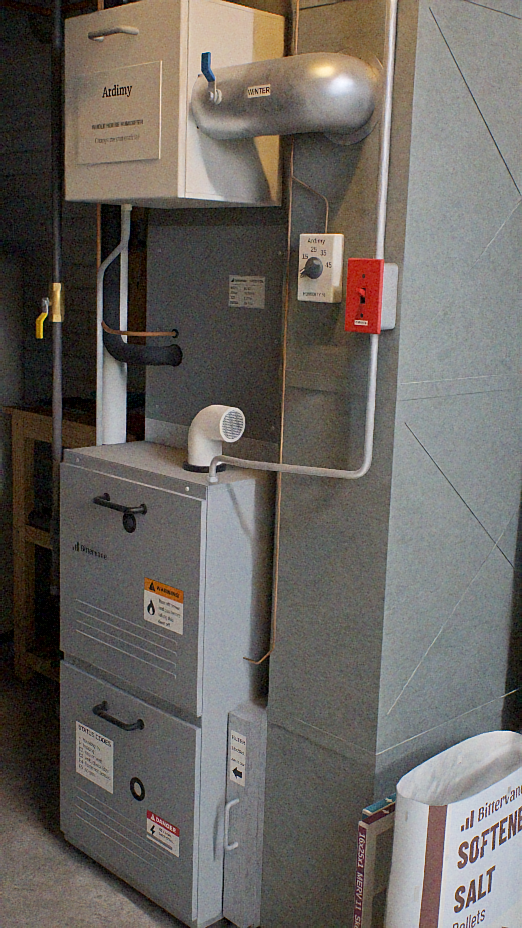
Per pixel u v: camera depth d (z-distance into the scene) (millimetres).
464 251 1756
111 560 2093
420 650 1847
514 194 1832
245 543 1970
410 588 1798
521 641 2086
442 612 1877
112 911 2148
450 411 1799
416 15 1587
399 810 1640
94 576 2141
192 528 1904
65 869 2290
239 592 1979
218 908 2075
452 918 1654
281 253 1978
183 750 1992
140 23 1824
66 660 2268
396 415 1698
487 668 2013
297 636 1909
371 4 1644
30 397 3862
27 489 3197
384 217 1644
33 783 2659
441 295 1731
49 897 2188
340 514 1803
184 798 2006
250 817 2004
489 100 1740
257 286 2032
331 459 1804
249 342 2064
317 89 1609
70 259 3593
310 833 1939
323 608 1855
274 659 1959
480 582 1949
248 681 2034
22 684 3271
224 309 2105
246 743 1975
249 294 2049
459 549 1883
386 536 1736
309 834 1941
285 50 1920
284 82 1634
